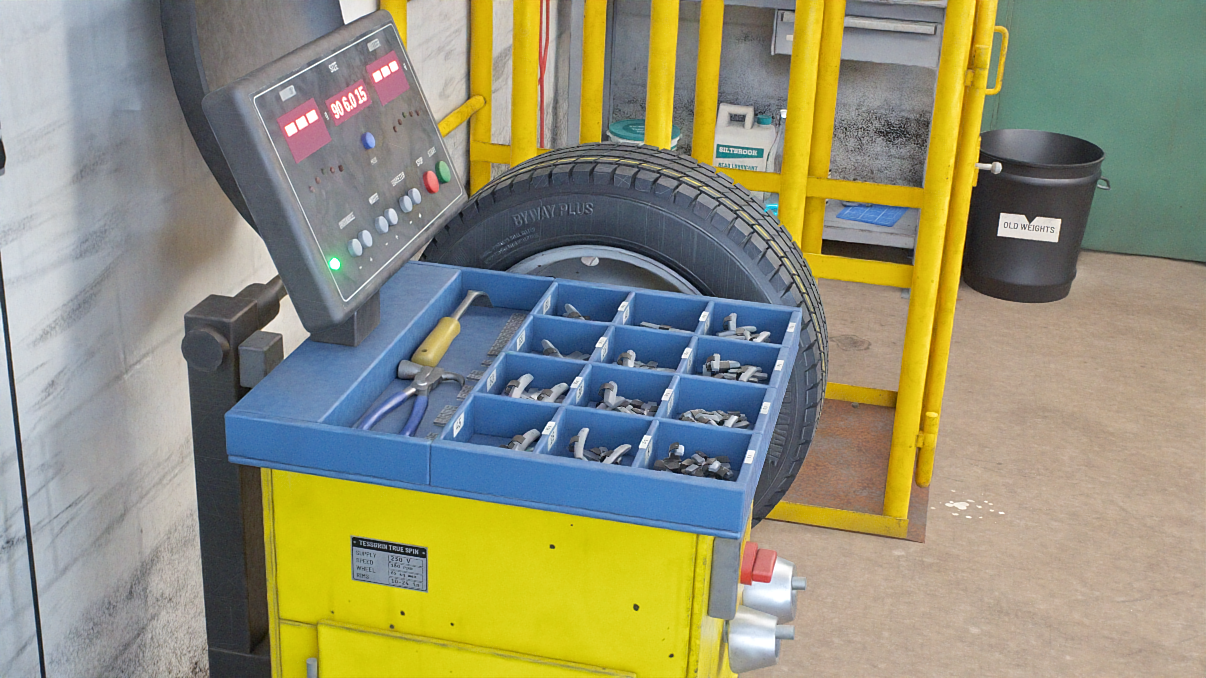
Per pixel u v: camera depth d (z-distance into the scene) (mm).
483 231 2150
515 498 1606
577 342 1936
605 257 2144
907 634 2970
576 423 1701
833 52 3555
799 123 3015
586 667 1683
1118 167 4951
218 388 2056
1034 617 3042
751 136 4734
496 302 2083
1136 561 3255
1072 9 4803
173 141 2389
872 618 3016
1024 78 4915
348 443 1625
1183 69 4793
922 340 3125
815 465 3590
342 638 1743
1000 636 2976
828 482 3516
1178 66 4793
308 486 1690
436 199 1896
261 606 2228
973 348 4283
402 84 1892
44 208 2064
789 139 3035
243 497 2118
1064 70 4877
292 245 1583
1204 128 4844
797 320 1957
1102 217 5022
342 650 1749
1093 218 5030
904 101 4877
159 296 2408
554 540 1642
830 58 3560
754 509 2221
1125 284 4801
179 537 2582
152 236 2362
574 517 1626
